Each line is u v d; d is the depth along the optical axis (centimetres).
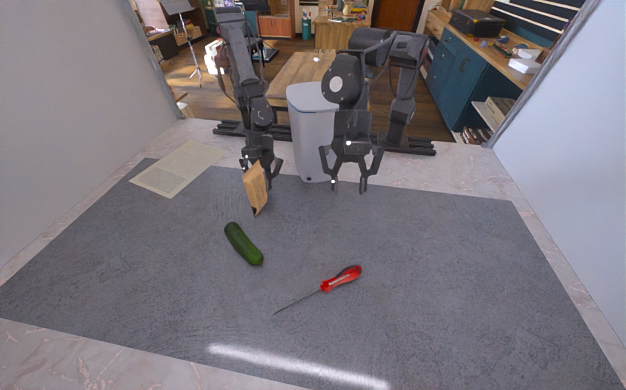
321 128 62.2
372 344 45.7
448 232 64.6
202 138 98.7
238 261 58.2
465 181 79.9
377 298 51.9
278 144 95.7
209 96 338.4
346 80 35.2
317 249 60.7
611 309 48.5
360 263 57.9
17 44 55.1
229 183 78.5
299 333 47.0
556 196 63.7
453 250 60.6
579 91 61.0
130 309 50.1
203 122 108.4
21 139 57.8
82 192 73.3
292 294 52.5
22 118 57.5
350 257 59.1
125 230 64.8
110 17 75.0
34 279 54.8
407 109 79.1
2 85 53.5
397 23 556.4
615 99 52.6
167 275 55.6
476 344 45.7
